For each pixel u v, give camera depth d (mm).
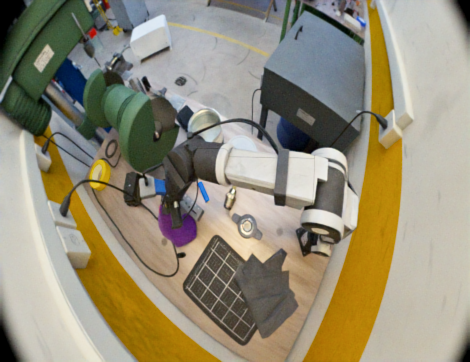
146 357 232
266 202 591
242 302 499
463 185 109
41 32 200
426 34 222
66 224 273
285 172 204
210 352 391
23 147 230
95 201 584
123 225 561
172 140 551
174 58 2017
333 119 671
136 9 1966
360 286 328
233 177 237
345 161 200
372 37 806
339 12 1050
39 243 163
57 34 273
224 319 482
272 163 219
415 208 233
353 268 393
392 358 138
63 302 143
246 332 470
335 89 668
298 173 199
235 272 523
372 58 742
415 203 237
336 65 723
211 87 1834
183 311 488
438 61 181
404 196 282
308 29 813
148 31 1694
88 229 419
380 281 267
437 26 160
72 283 183
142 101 360
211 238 554
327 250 379
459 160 123
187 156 264
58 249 199
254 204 589
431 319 104
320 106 669
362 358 201
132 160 404
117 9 1828
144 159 452
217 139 558
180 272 524
